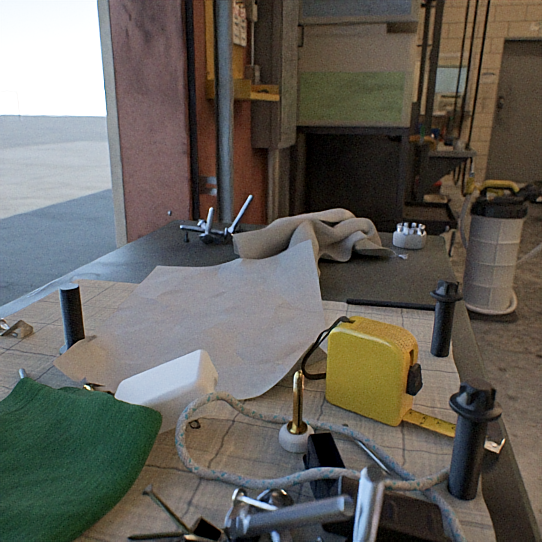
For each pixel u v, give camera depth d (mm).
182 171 1644
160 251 788
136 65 1576
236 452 327
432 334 457
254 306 563
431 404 383
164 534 259
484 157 7995
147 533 260
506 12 7354
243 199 2273
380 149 3546
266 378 415
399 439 342
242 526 249
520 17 7332
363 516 212
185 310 552
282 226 710
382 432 349
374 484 197
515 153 7962
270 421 356
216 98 1624
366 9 2565
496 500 291
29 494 274
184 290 615
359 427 354
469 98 7805
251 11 2055
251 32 2106
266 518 237
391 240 867
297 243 685
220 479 298
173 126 1606
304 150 3676
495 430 356
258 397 390
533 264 3816
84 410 329
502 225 2658
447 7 7510
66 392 360
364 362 352
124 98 1617
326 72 2699
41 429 330
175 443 303
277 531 239
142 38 1546
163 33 1527
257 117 2272
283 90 2261
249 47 2170
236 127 2088
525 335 2610
